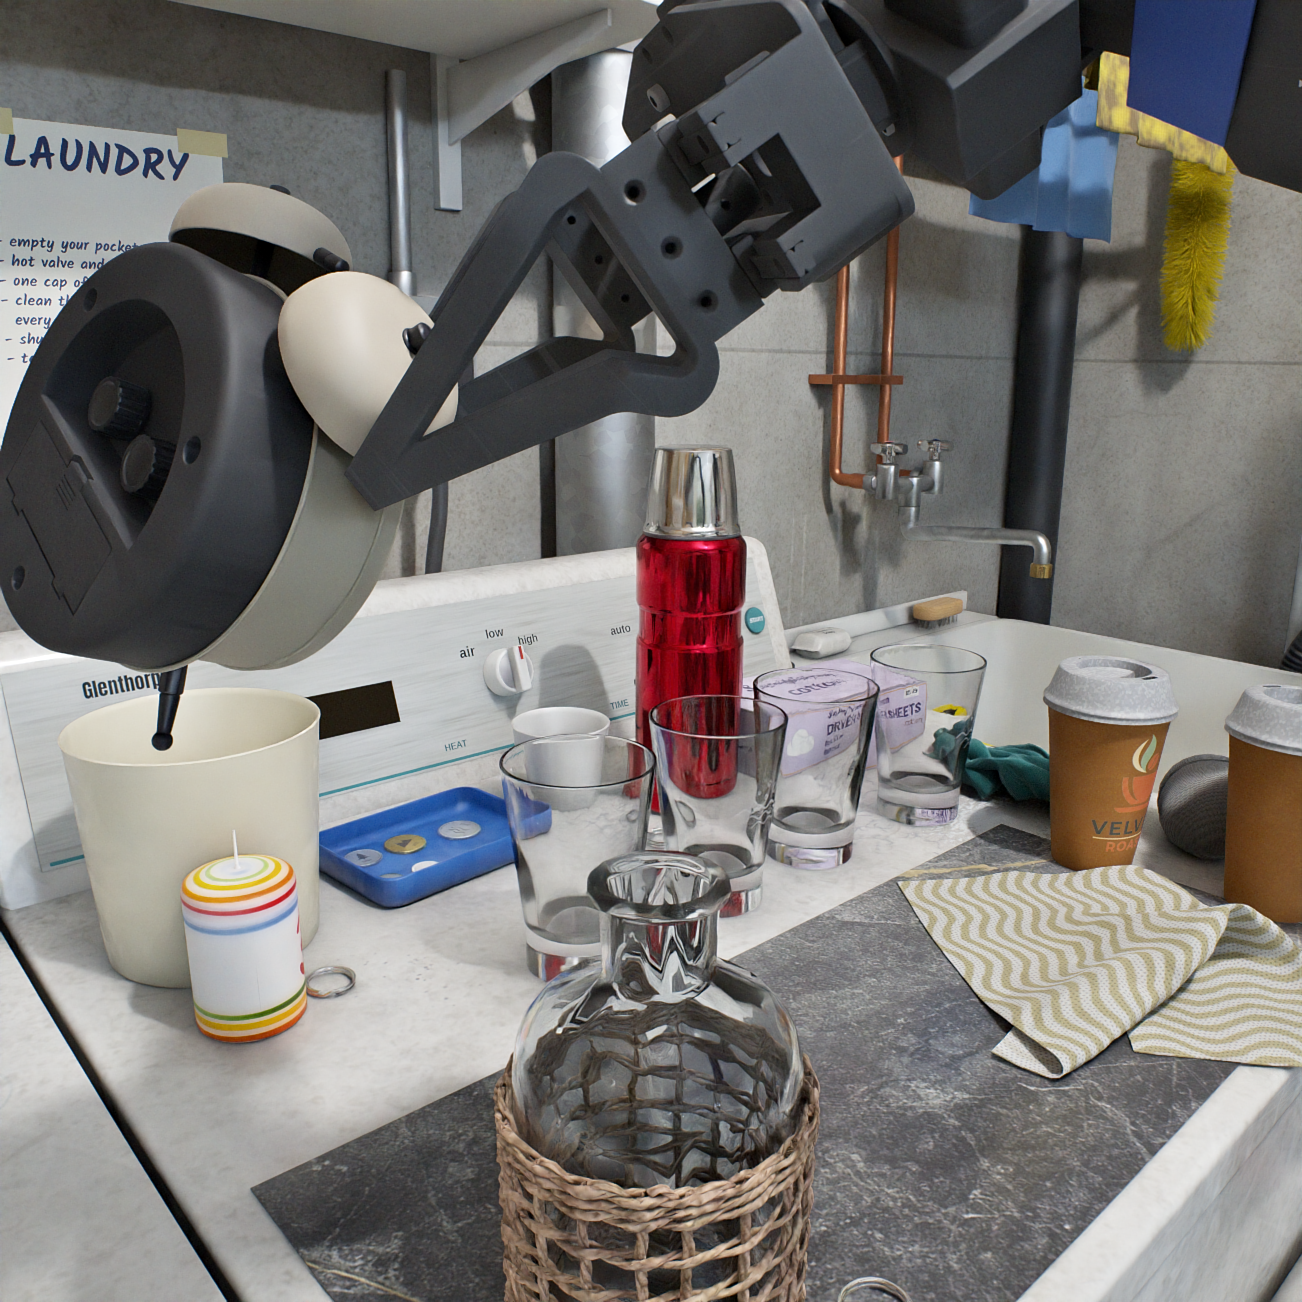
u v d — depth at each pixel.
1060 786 0.654
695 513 0.692
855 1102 0.448
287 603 0.252
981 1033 0.495
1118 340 1.668
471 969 0.550
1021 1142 0.423
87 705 0.641
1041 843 0.699
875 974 0.545
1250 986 0.525
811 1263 0.364
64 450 0.252
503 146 1.036
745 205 0.208
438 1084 0.460
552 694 0.856
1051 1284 0.355
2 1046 0.477
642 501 1.095
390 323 0.232
